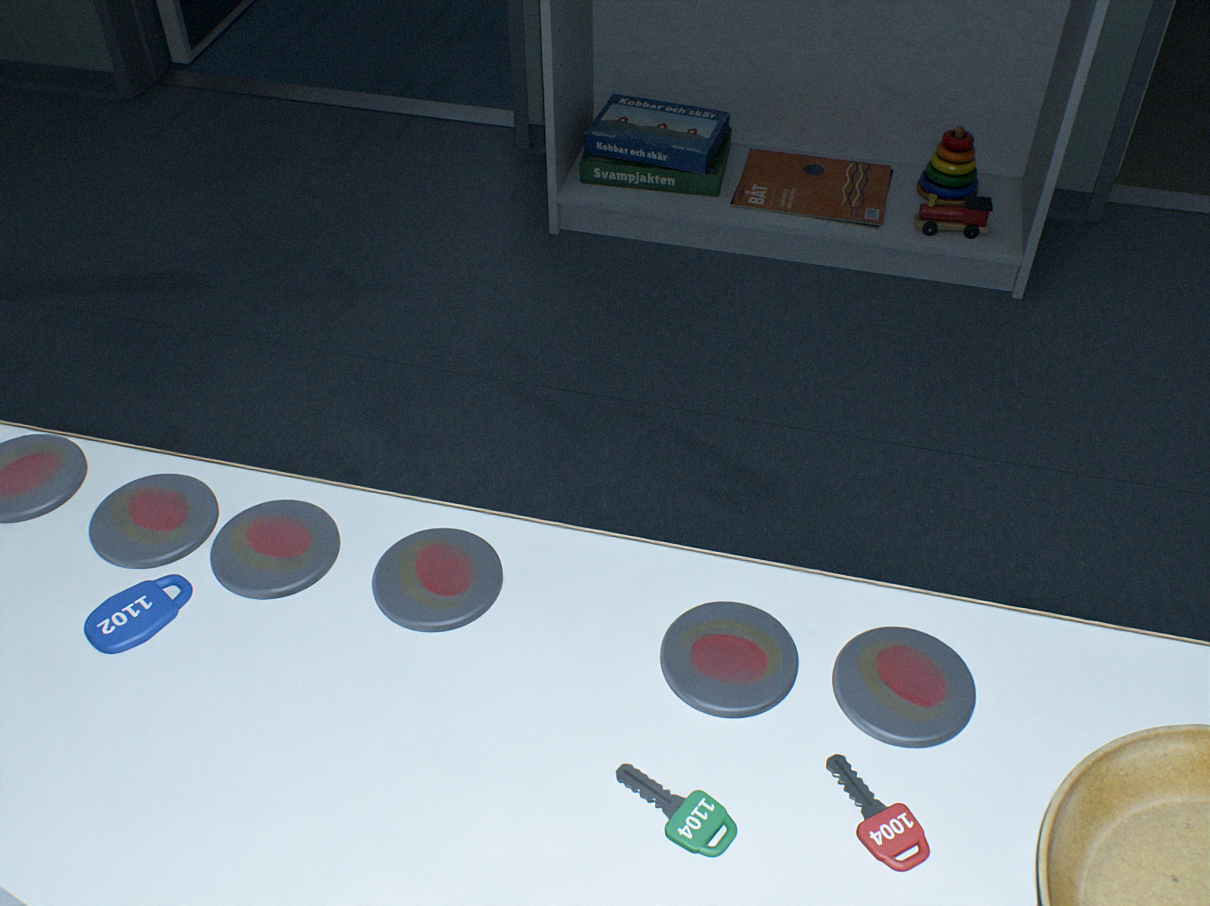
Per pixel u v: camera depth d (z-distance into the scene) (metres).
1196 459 1.876
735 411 1.959
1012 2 2.107
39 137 2.614
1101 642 0.502
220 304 2.172
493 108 2.709
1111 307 2.164
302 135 2.620
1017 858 0.431
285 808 0.446
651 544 0.542
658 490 1.827
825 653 0.498
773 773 0.457
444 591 0.513
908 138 2.325
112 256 2.283
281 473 0.576
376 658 0.496
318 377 2.022
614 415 1.952
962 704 0.472
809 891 0.422
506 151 2.569
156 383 2.011
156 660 0.495
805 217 2.219
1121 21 2.103
